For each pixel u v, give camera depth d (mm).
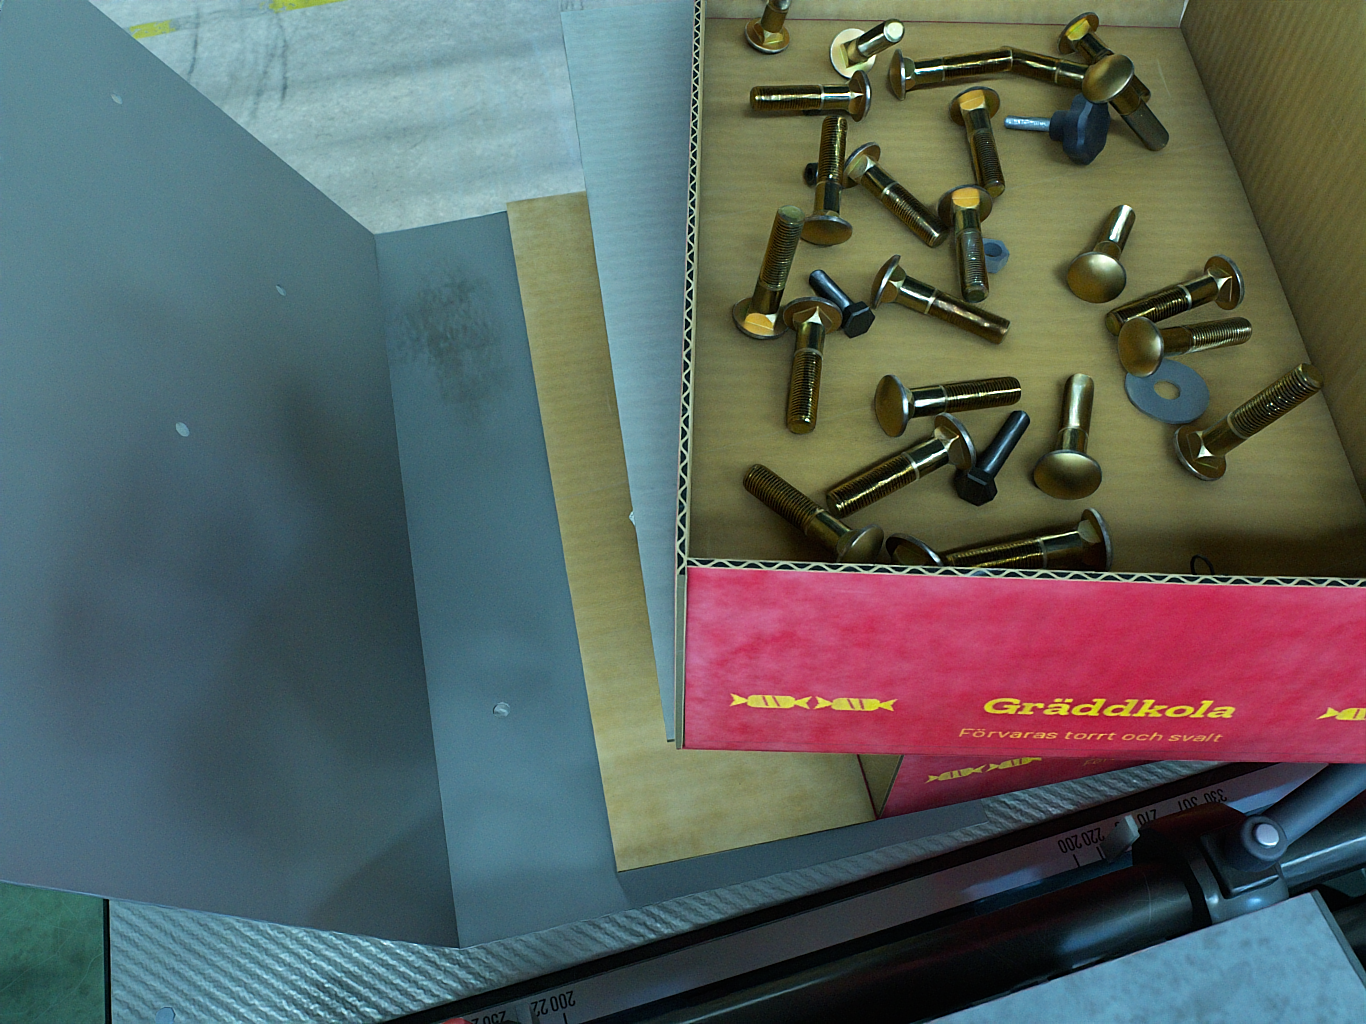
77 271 420
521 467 558
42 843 301
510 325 613
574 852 450
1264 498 405
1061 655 294
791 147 518
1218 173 506
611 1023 414
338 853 398
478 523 540
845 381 438
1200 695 312
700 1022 364
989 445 420
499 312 618
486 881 444
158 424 420
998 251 471
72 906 443
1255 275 469
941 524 400
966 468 405
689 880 443
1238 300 445
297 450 490
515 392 586
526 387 588
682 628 288
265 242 547
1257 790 450
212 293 489
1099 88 479
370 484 528
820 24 573
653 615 383
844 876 445
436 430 572
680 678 312
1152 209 493
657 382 443
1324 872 392
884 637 290
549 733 479
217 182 534
